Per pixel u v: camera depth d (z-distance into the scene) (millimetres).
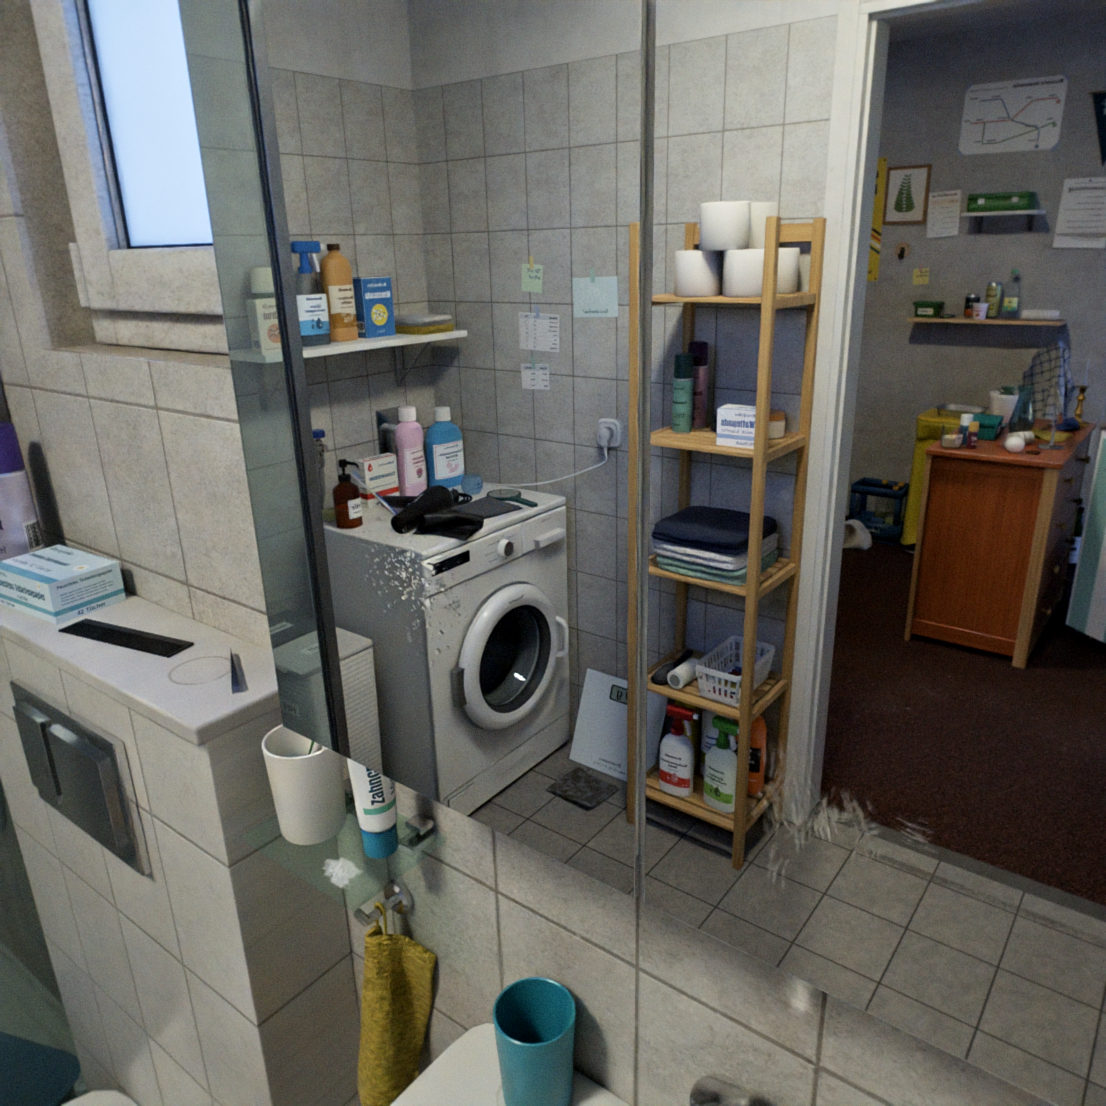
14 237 998
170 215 919
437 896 844
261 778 835
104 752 902
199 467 891
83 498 1080
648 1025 707
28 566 1020
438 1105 749
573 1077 772
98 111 933
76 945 1205
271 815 853
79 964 1222
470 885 805
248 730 812
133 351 987
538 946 768
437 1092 761
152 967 1035
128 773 902
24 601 1005
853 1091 596
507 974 809
